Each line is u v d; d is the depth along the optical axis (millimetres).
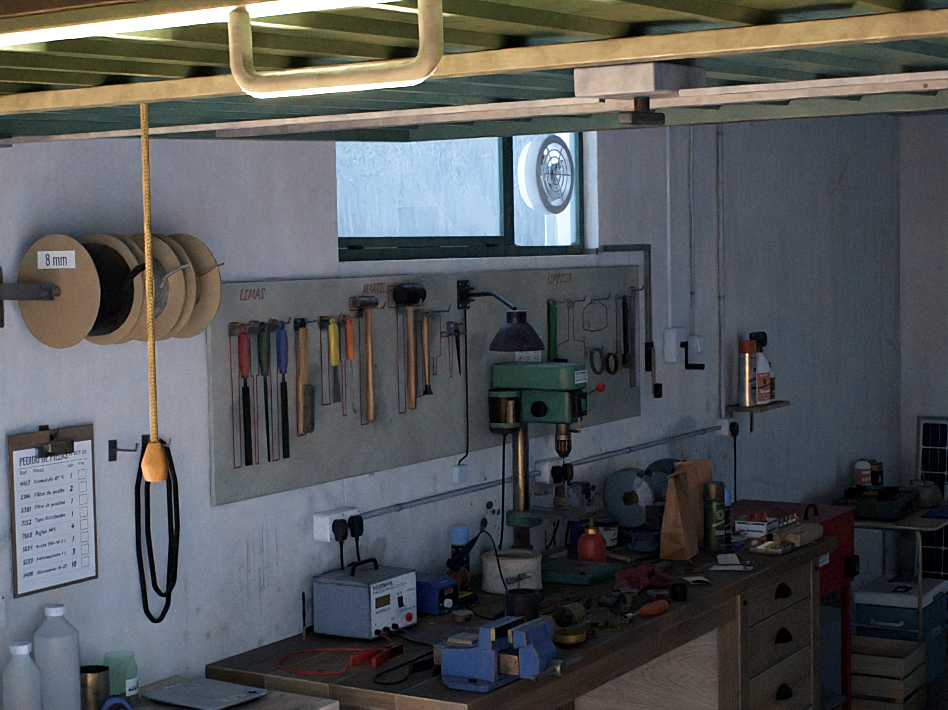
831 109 2892
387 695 3521
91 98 1879
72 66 1656
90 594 3478
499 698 3525
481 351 4721
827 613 6223
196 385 3747
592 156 5368
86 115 2566
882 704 6372
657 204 5740
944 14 1372
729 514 5152
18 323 3298
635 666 4189
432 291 4502
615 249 5443
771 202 6617
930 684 6901
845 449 7400
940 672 7051
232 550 3862
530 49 1578
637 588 4481
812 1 1403
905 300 8005
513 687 3574
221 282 3813
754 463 6514
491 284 4761
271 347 3923
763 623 4877
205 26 1420
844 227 7340
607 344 5376
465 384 4652
